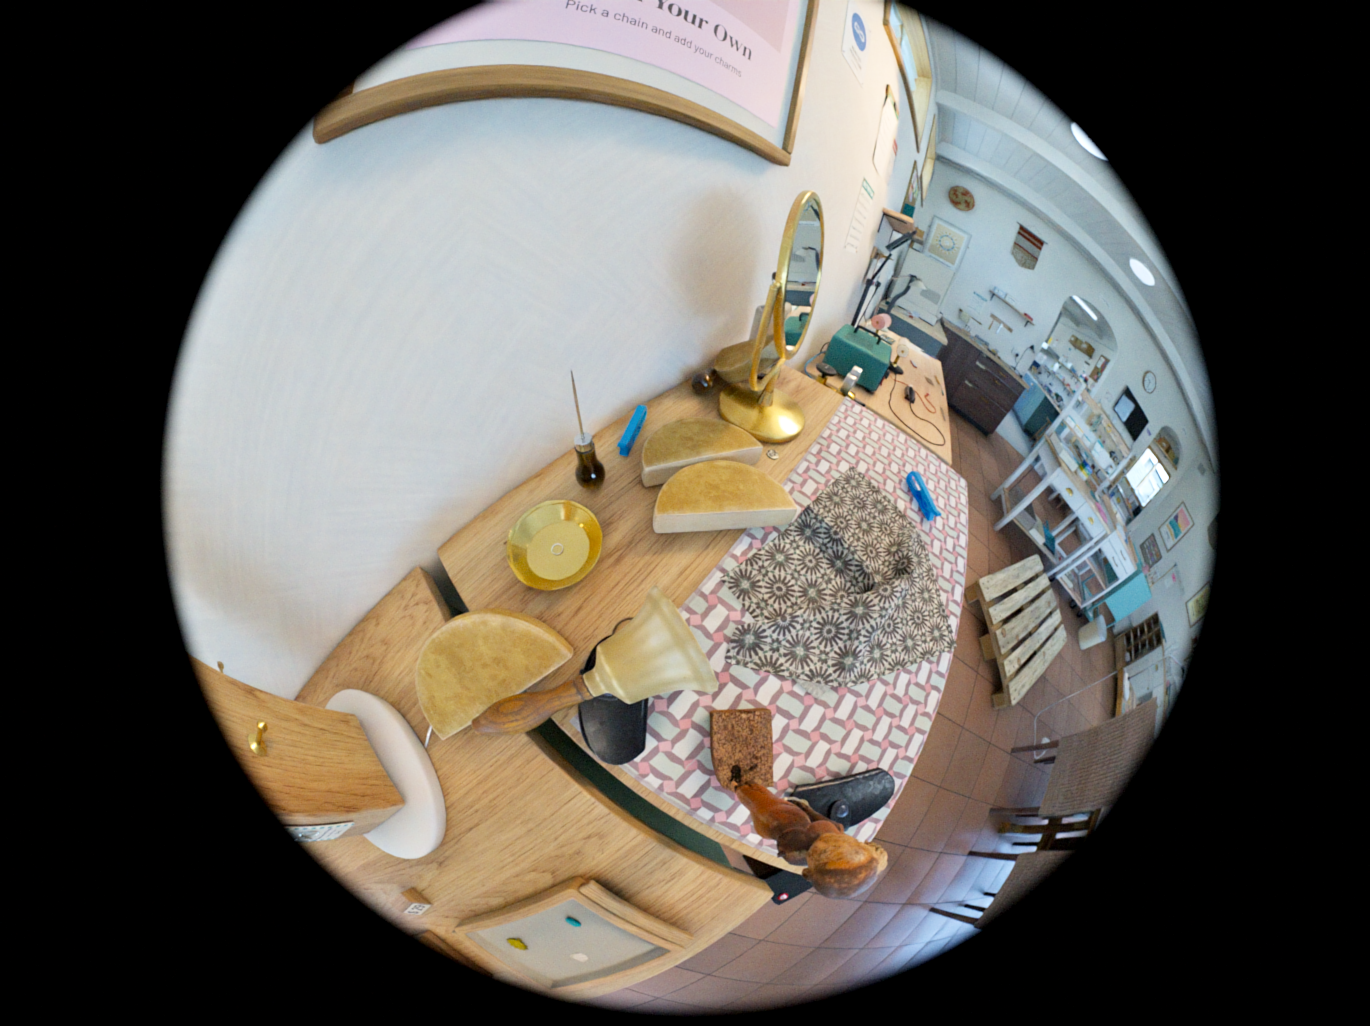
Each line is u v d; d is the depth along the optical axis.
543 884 0.064
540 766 0.140
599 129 0.111
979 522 1.597
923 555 0.289
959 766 0.611
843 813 0.112
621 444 0.316
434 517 0.219
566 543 0.259
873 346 0.819
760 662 0.212
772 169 0.259
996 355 2.094
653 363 0.369
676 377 0.430
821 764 0.157
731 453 0.319
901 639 0.226
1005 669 0.790
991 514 1.673
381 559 0.177
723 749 0.154
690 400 0.415
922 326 1.634
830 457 0.375
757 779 0.140
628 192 0.178
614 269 0.232
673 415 0.390
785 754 0.165
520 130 0.077
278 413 0.057
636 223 0.210
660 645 0.153
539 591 0.229
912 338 1.760
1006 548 1.469
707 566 0.264
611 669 0.148
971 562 1.368
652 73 0.074
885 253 1.169
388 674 0.144
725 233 0.301
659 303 0.307
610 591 0.239
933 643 0.221
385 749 0.088
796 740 0.172
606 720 0.160
